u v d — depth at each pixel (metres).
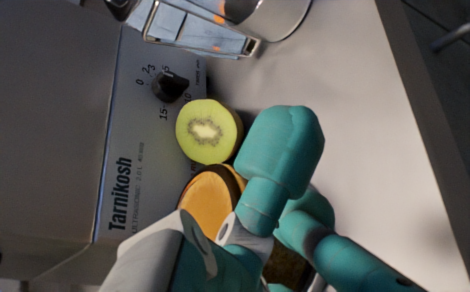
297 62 0.298
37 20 0.318
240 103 0.349
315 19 0.294
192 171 0.332
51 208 0.258
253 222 0.110
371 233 0.207
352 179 0.227
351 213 0.221
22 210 0.248
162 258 0.058
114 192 0.286
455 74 0.336
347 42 0.260
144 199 0.296
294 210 0.142
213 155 0.317
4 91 0.277
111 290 0.053
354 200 0.222
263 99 0.322
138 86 0.343
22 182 0.256
